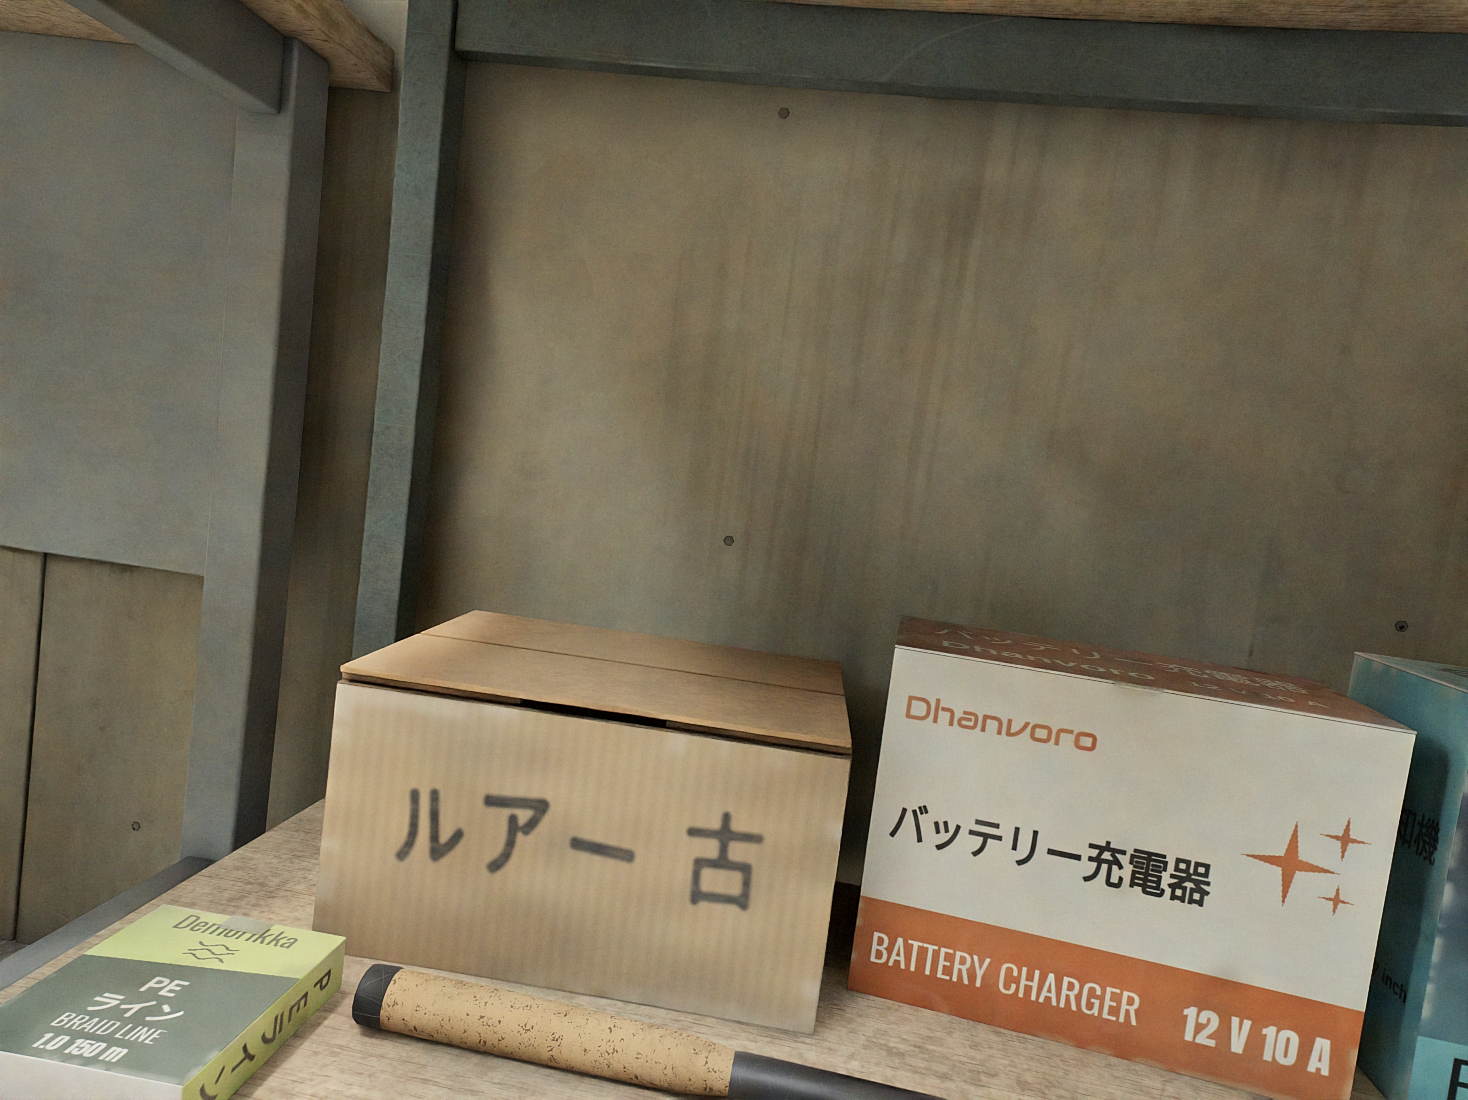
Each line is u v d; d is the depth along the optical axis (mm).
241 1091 390
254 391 650
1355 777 459
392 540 681
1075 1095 456
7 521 729
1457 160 621
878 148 670
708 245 691
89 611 783
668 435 706
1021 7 593
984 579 681
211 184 686
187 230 691
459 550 735
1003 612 681
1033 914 495
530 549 727
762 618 706
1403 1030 484
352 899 488
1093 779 484
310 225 666
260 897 538
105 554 720
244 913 520
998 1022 502
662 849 471
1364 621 648
